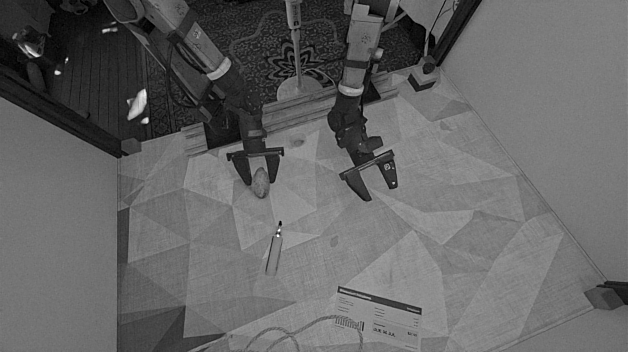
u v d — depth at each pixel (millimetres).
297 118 745
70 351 438
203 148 702
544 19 522
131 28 396
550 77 545
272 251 579
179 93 1900
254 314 550
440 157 704
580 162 540
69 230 508
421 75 767
